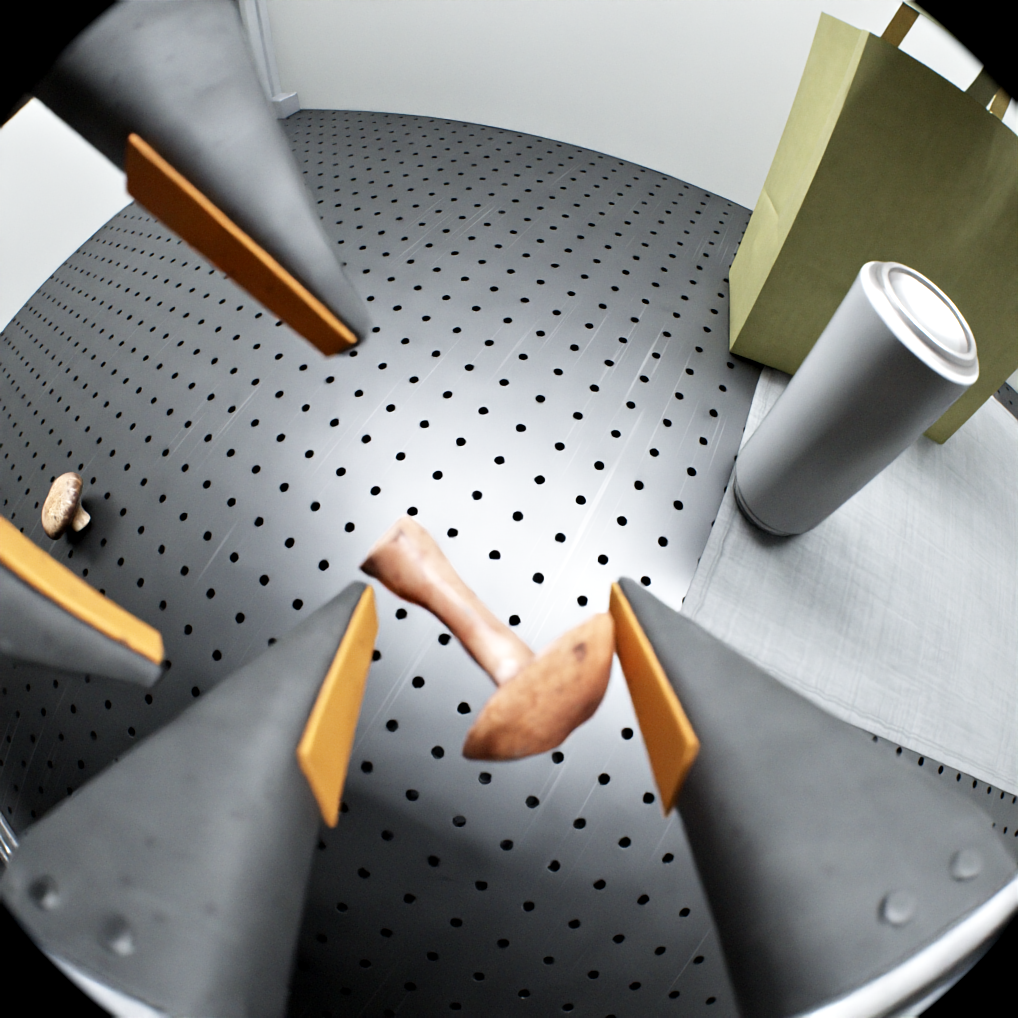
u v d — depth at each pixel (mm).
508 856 201
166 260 382
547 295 352
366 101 516
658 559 269
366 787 213
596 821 210
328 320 64
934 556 274
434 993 163
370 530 269
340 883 189
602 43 345
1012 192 125
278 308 66
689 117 383
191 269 371
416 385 312
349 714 76
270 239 56
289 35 425
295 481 280
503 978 170
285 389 309
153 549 257
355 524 271
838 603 259
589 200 418
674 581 264
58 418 298
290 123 528
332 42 430
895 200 181
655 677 73
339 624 84
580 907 190
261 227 54
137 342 331
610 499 283
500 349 327
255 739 55
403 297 347
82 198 377
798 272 256
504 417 303
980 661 239
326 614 87
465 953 176
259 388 309
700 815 53
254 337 330
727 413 314
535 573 264
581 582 262
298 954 166
